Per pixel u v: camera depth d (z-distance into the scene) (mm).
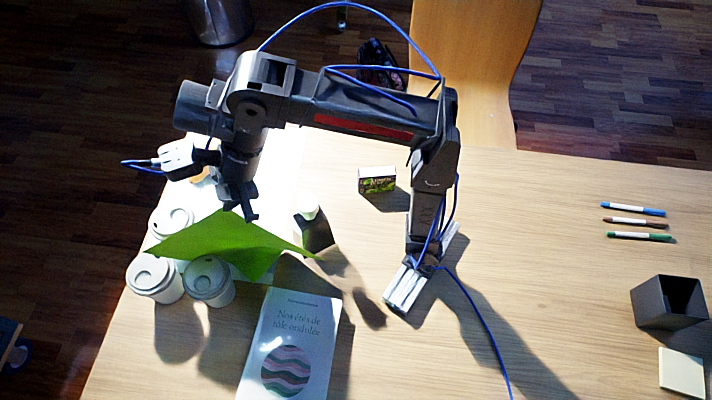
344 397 831
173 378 845
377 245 985
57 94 2184
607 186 1067
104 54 2324
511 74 1545
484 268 961
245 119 514
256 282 940
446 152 536
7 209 1866
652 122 2133
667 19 2505
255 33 2414
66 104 2153
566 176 1080
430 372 855
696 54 2367
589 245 990
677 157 2033
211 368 854
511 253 979
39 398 1509
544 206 1038
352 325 898
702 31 2458
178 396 829
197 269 834
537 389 842
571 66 2314
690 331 898
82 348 1591
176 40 2381
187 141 587
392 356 869
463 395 835
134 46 2355
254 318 903
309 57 2328
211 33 2268
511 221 1018
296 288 935
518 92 2221
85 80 2232
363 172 995
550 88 2236
